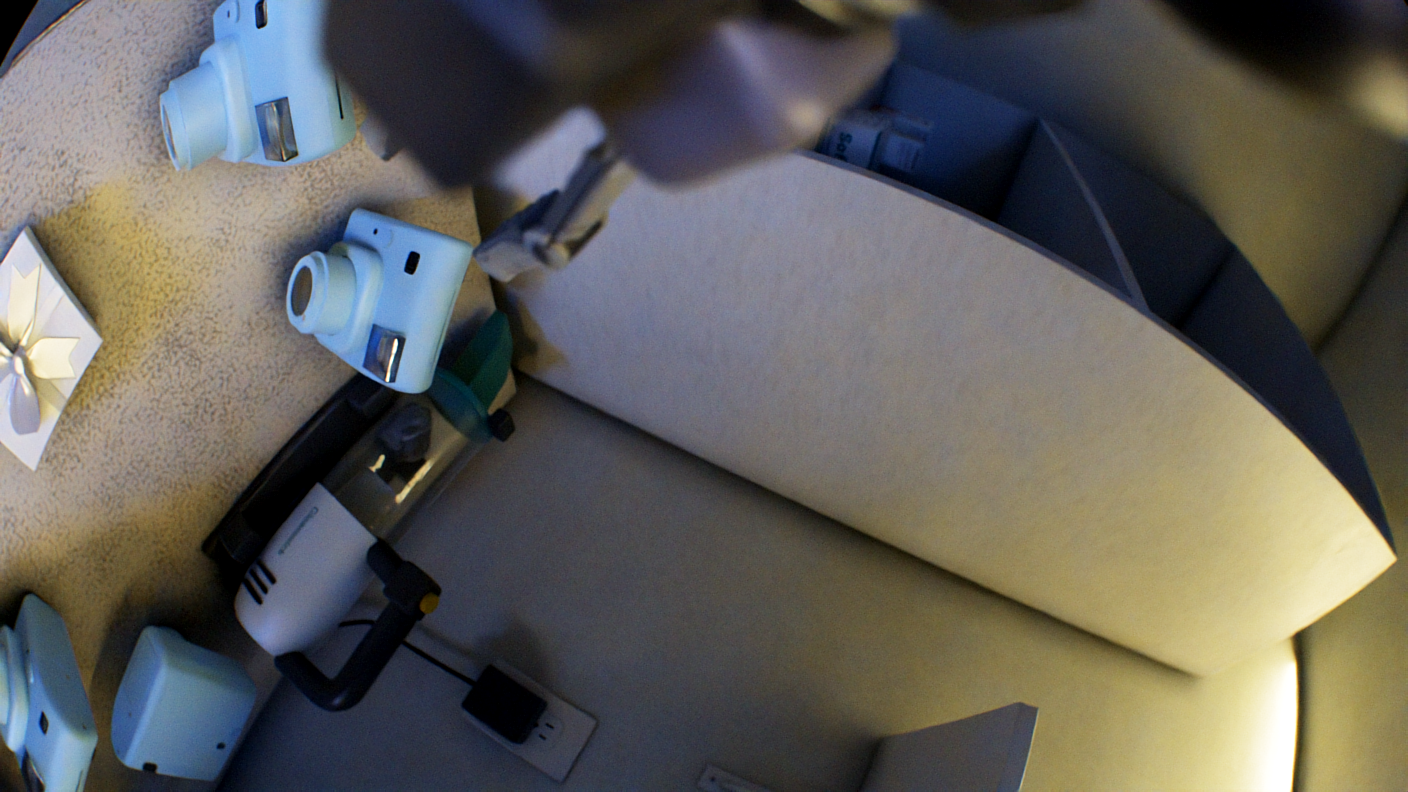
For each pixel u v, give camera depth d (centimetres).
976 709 42.7
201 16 8.5
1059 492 36.6
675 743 39.1
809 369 40.7
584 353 53.0
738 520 54.2
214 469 23.3
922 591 50.9
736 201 32.6
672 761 38.0
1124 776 36.2
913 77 75.4
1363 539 17.5
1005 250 26.3
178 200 14.2
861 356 37.4
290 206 22.5
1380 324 34.8
